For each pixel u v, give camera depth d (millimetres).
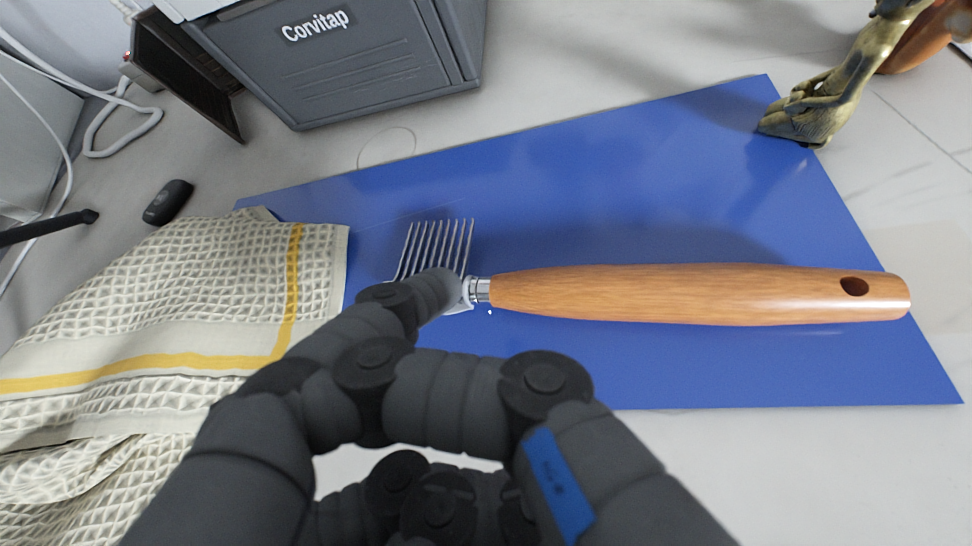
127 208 336
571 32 250
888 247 133
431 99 266
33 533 175
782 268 116
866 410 115
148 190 339
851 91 123
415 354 63
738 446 121
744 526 111
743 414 124
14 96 440
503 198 198
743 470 117
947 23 132
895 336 119
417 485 74
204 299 200
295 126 288
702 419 127
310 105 266
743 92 181
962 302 120
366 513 70
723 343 133
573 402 50
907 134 150
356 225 224
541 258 173
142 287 210
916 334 118
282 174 281
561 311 140
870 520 104
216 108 319
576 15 258
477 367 59
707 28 212
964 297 120
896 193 141
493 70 258
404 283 94
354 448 162
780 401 120
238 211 254
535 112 225
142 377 169
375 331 75
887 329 120
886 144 150
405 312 86
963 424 107
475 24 246
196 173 326
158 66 271
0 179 373
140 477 177
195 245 223
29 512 183
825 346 123
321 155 277
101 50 490
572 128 205
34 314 300
